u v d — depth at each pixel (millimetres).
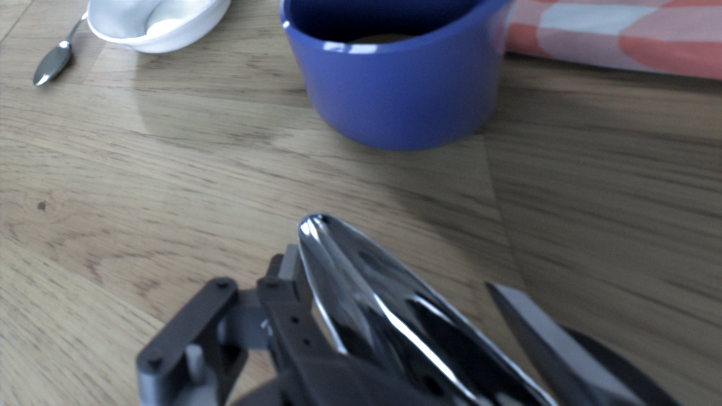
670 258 173
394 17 237
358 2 235
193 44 353
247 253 219
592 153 192
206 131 284
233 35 336
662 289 170
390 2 230
